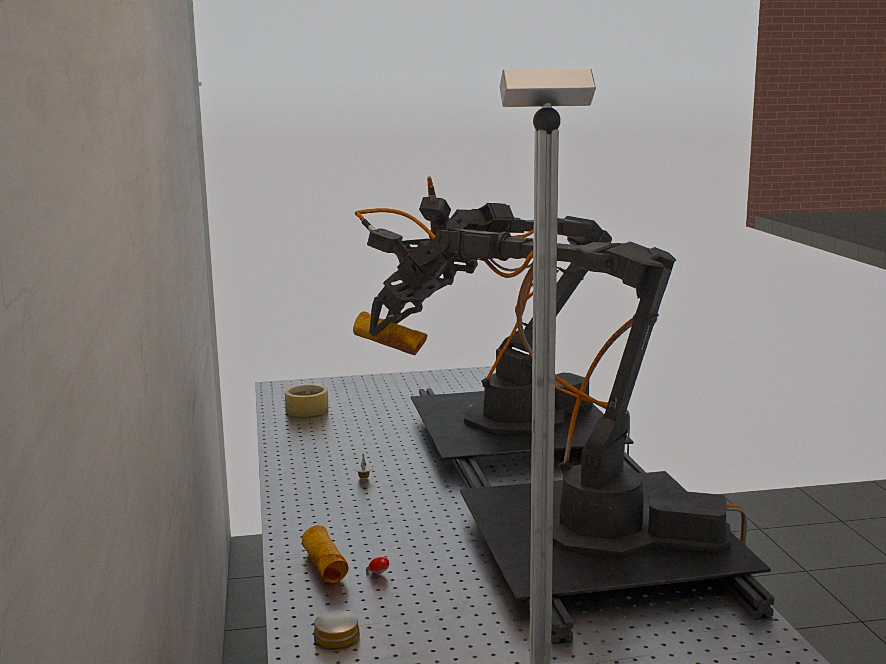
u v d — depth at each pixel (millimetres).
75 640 876
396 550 1602
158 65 1857
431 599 1452
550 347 1051
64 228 927
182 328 2041
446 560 1567
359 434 2121
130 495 1233
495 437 1990
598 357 1595
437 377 2512
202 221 2825
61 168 929
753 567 1457
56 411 852
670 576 1434
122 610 1128
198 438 2280
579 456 1984
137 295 1397
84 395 978
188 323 2187
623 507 1527
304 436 2113
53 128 904
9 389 707
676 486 1744
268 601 1452
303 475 1907
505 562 1481
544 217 1016
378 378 2510
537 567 1112
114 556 1095
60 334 885
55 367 857
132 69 1480
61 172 928
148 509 1387
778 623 1377
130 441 1257
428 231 1689
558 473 1902
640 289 1442
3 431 686
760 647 1321
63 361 891
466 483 1837
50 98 898
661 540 1525
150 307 1535
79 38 1059
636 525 1549
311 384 2306
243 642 2738
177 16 2355
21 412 737
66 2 998
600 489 1532
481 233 1554
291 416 2238
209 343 2832
